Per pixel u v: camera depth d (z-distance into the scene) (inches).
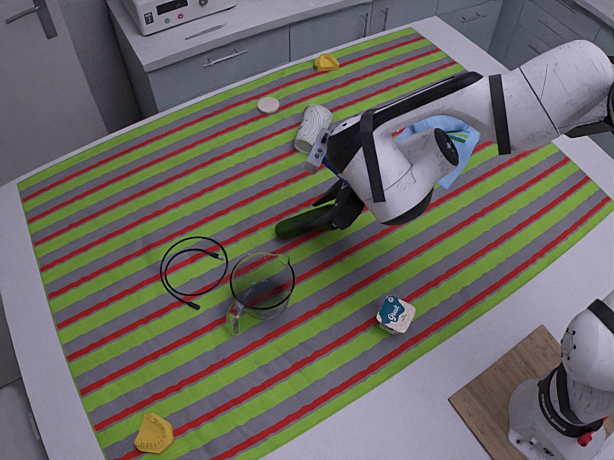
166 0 50.67
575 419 24.71
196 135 47.31
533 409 28.32
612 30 62.32
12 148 64.49
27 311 35.85
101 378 32.95
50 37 55.01
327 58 53.80
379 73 53.40
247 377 33.43
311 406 32.27
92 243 39.79
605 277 38.16
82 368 33.31
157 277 38.01
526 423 28.51
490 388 32.51
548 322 35.83
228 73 59.28
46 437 30.04
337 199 35.06
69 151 71.21
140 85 64.37
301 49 62.78
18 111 60.62
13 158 65.89
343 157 26.58
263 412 31.97
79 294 36.91
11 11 49.35
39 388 32.17
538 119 21.40
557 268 38.74
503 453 29.70
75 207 42.04
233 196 42.85
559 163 45.91
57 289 37.10
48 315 35.74
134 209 41.94
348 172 27.16
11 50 53.26
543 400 27.11
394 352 34.60
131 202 42.39
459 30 77.41
